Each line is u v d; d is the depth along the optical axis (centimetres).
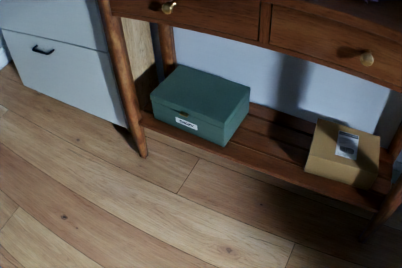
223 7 70.9
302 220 116.4
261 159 109.5
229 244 111.6
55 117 158.5
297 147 113.7
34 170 135.5
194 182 130.1
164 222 118.4
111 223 118.1
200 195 126.0
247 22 70.9
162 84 118.8
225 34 76.3
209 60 129.2
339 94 110.2
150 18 83.4
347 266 102.0
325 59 67.5
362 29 58.1
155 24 128.8
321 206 119.8
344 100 110.8
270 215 118.7
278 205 121.4
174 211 121.5
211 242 112.4
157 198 125.5
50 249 109.6
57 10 106.0
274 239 112.0
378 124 109.5
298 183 103.0
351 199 96.8
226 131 109.4
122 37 97.4
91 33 106.2
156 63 144.8
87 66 120.9
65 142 146.5
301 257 106.3
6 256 105.8
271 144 113.7
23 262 104.8
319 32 63.8
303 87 116.3
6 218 117.9
